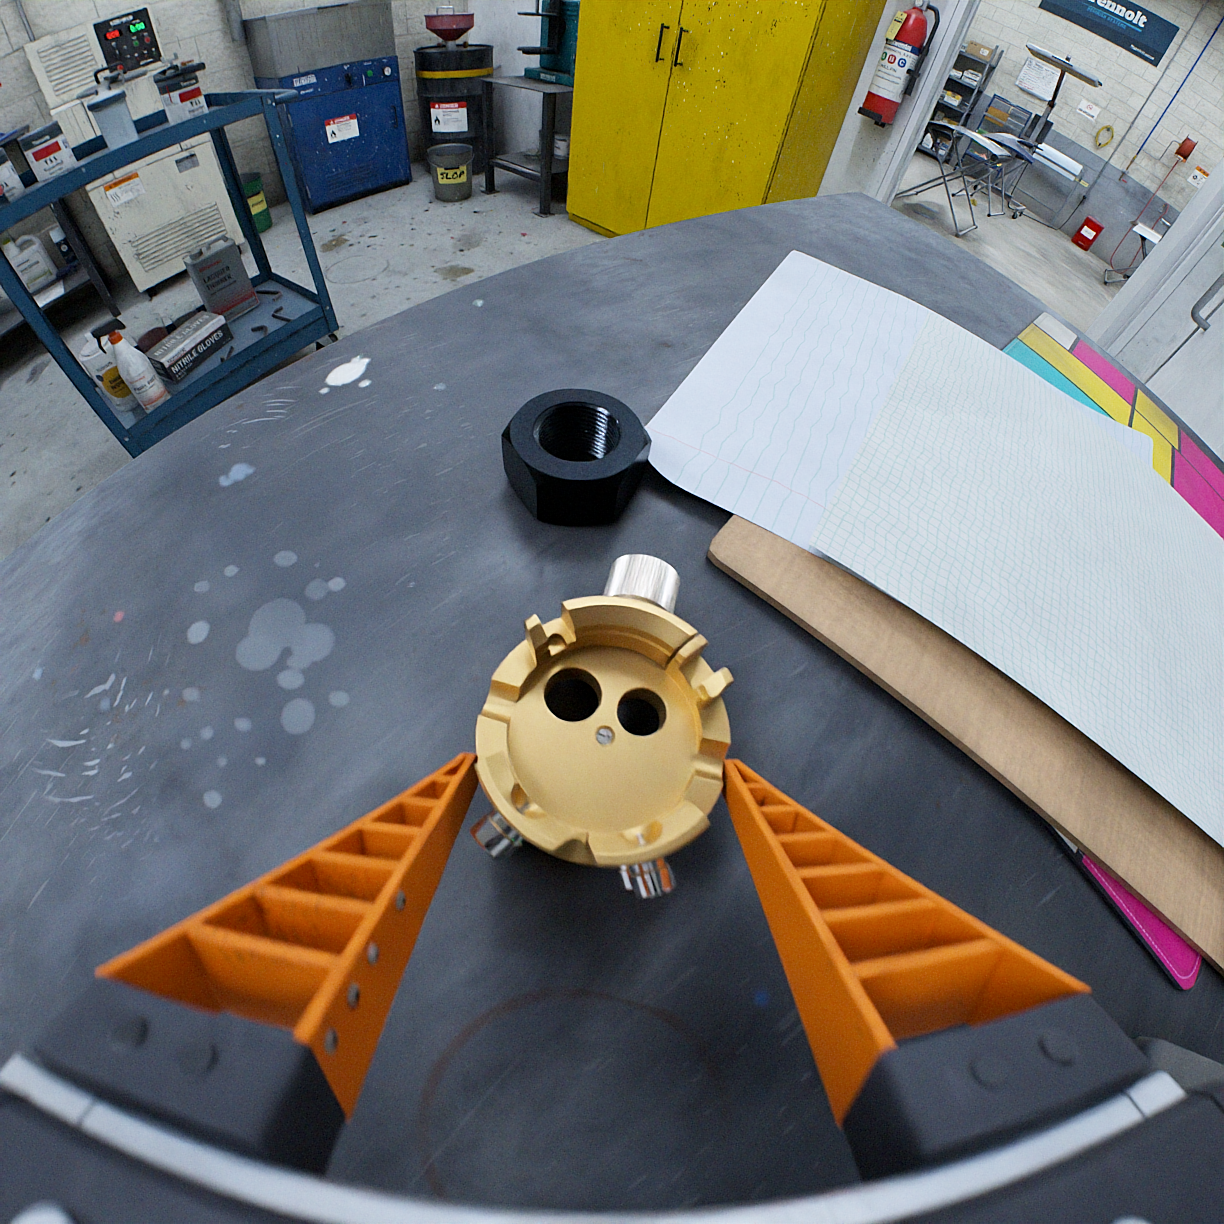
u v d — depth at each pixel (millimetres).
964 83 4330
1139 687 168
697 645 117
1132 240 4366
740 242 312
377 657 145
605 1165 90
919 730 155
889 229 396
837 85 1218
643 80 1413
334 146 1860
